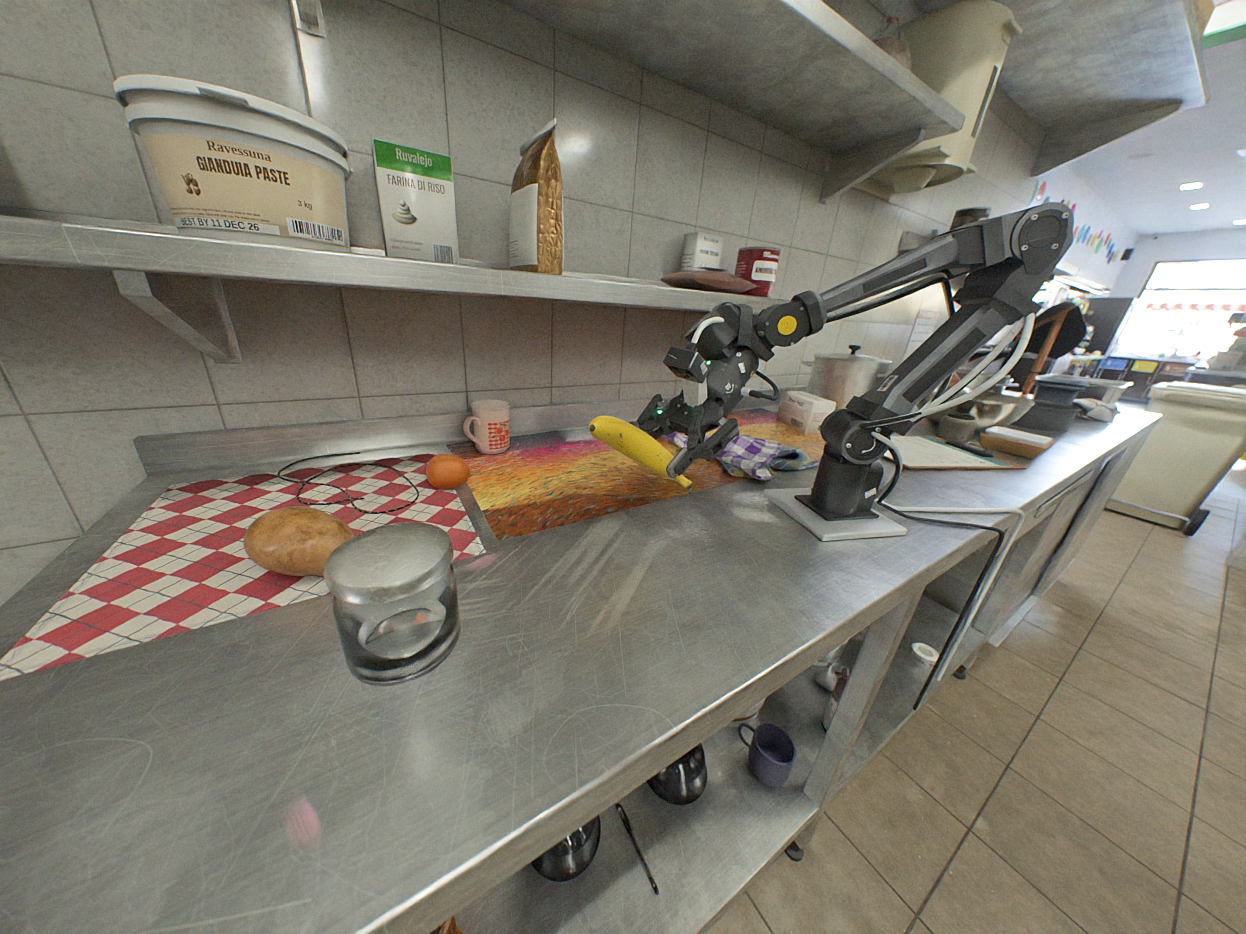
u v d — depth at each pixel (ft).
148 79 1.183
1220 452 7.946
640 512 1.925
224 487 1.899
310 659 1.050
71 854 0.670
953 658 3.979
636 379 3.476
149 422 1.978
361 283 1.462
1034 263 1.432
